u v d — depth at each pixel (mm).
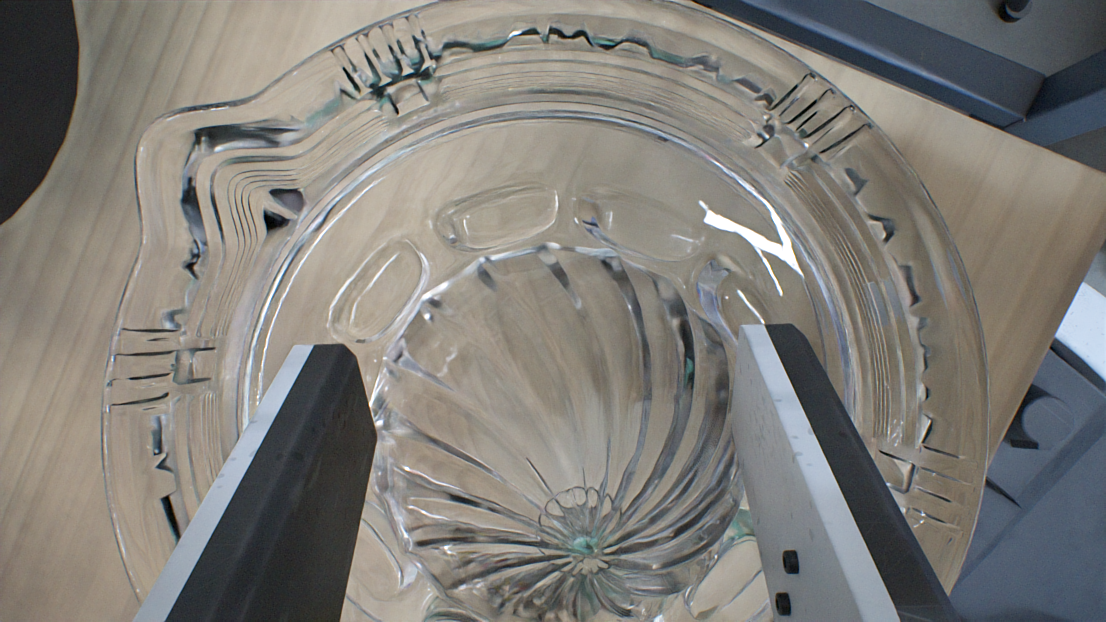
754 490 108
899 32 628
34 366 259
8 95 216
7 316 259
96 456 258
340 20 244
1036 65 804
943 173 228
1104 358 622
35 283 258
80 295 257
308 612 90
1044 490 642
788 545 91
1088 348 621
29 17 220
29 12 220
